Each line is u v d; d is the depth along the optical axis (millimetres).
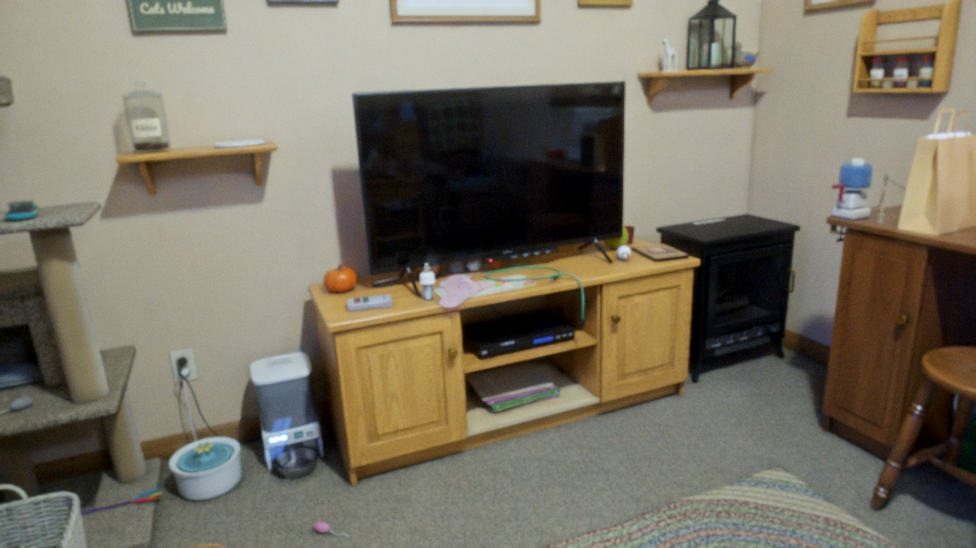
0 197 1796
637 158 2629
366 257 2274
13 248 1839
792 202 2693
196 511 1879
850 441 2089
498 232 2162
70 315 1547
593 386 2288
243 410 2235
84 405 1599
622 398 2364
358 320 1809
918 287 1756
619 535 1683
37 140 1798
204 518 1846
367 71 2115
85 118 1831
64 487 1960
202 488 1909
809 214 2621
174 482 2027
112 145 1876
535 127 2118
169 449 2155
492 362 2068
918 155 1725
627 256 2253
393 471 2041
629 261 2275
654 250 2354
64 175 1846
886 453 1969
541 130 2130
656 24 2506
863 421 1985
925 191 1742
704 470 1973
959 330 1872
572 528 1742
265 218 2103
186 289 2060
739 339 2575
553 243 2260
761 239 2485
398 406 1945
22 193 1815
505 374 2382
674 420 2272
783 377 2556
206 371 2151
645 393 2404
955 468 1675
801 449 2058
